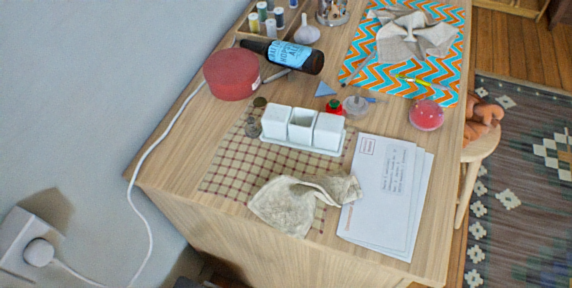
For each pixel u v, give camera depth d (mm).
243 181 617
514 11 2070
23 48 397
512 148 1492
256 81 730
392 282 598
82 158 545
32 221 430
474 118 994
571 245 1215
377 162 619
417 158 621
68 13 445
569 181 1374
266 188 566
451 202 570
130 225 718
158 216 815
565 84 1709
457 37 814
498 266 1200
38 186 474
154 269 859
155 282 881
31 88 425
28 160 448
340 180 583
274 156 645
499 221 1300
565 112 1594
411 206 567
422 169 608
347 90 734
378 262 520
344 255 540
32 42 407
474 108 1010
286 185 592
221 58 739
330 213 572
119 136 617
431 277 501
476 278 1183
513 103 1645
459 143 638
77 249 582
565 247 1213
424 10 885
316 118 628
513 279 1167
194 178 628
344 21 867
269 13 909
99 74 532
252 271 978
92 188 584
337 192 573
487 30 1996
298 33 799
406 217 555
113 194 642
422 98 704
